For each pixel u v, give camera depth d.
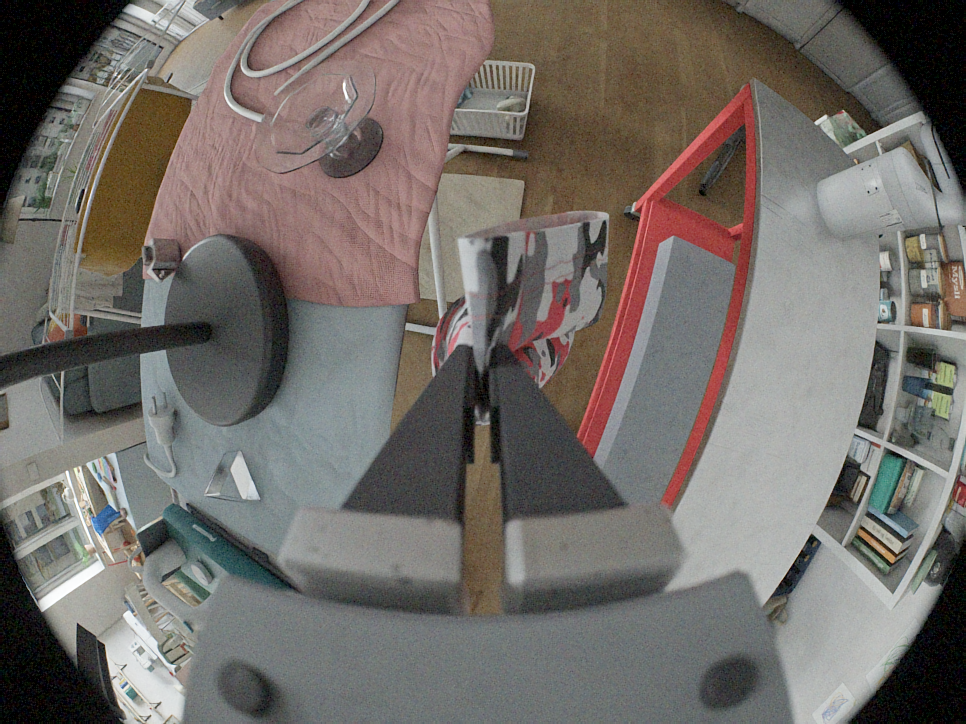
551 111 0.980
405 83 0.205
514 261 0.092
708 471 0.318
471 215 1.058
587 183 1.006
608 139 0.973
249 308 0.209
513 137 0.988
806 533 0.308
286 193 0.226
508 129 0.966
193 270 0.212
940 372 0.267
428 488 0.052
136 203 0.438
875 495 0.439
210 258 0.208
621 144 0.970
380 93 0.207
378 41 0.199
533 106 0.985
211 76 0.217
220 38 1.030
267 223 0.231
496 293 0.086
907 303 0.381
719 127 0.380
